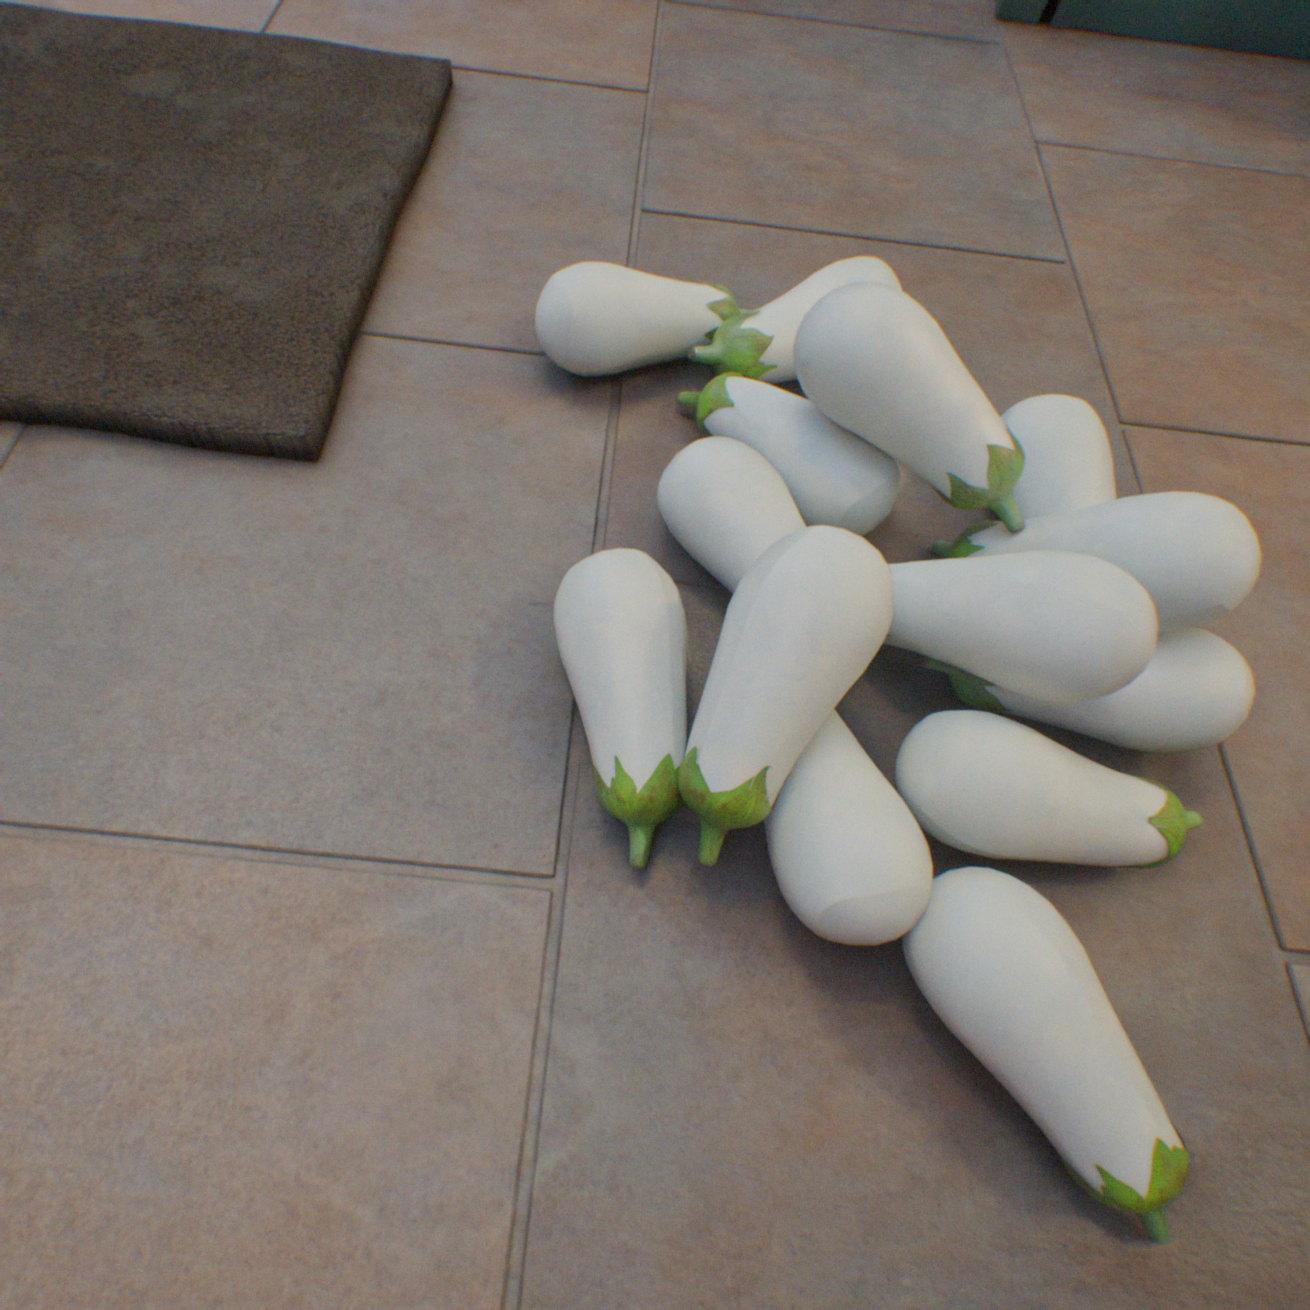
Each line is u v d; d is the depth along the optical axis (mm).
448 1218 337
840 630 344
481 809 423
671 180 709
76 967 372
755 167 729
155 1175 337
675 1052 374
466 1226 336
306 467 524
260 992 373
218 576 479
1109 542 402
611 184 700
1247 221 749
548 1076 365
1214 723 411
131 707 435
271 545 492
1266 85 882
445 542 504
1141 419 607
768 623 350
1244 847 449
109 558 479
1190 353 649
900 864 347
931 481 454
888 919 347
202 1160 340
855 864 347
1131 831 391
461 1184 343
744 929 404
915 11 903
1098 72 867
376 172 646
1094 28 906
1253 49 912
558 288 521
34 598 462
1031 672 368
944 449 432
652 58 813
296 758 429
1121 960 411
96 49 705
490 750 439
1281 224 751
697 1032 379
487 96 752
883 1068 378
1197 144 810
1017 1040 333
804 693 350
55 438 519
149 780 417
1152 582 388
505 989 382
